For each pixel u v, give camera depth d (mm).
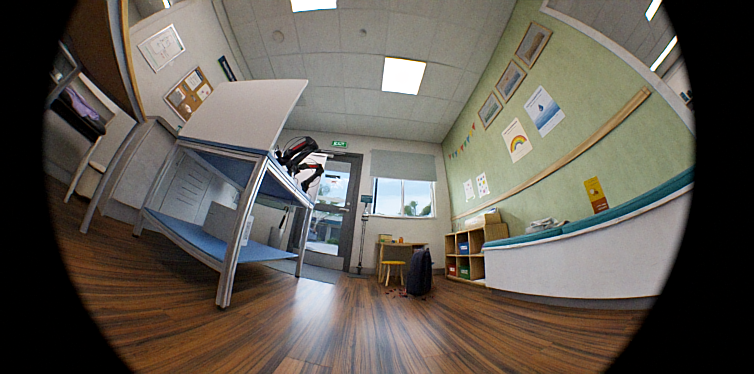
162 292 197
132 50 414
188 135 789
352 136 3434
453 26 1487
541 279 452
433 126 3005
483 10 1227
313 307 675
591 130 509
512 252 749
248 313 400
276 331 352
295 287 946
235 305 413
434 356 281
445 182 2894
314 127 3385
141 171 542
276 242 1981
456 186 2527
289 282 1025
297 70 2231
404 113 2818
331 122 3205
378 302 899
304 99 2714
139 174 522
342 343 374
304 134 3420
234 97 1027
